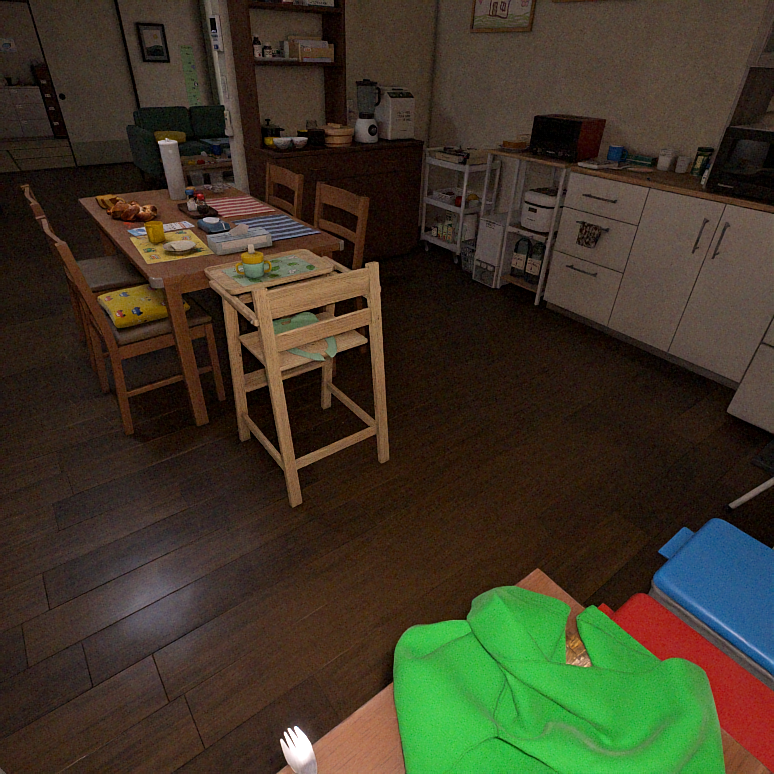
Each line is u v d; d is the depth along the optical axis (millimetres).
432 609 1479
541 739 429
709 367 2526
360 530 1716
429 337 2904
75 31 5990
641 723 457
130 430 2102
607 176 2629
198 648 1365
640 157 2818
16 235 4236
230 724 1214
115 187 5757
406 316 3127
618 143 2972
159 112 5783
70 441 2061
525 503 1841
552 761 417
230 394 2371
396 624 1437
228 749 1170
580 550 1671
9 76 8142
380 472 1957
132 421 2181
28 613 1436
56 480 1875
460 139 3922
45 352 2648
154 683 1287
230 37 2990
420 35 3722
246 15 2769
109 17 6118
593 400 2409
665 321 2631
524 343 2873
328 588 1528
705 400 2435
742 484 1954
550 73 3169
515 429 2205
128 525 1708
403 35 3641
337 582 1546
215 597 1493
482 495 1869
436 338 2895
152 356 2643
